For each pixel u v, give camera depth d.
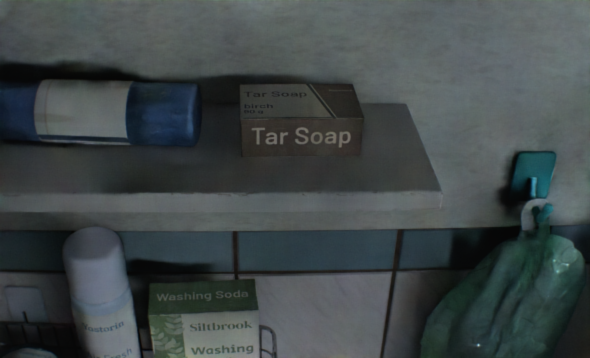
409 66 0.598
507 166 0.656
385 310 0.741
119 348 0.625
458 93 0.614
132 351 0.641
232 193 0.486
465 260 0.712
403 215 0.678
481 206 0.679
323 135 0.522
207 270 0.698
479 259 0.713
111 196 0.480
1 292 0.700
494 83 0.610
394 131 0.569
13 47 0.563
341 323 0.746
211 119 0.576
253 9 0.563
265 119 0.511
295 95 0.545
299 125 0.516
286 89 0.554
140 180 0.495
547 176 0.659
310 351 0.766
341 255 0.698
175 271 0.696
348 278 0.714
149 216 0.661
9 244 0.668
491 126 0.633
